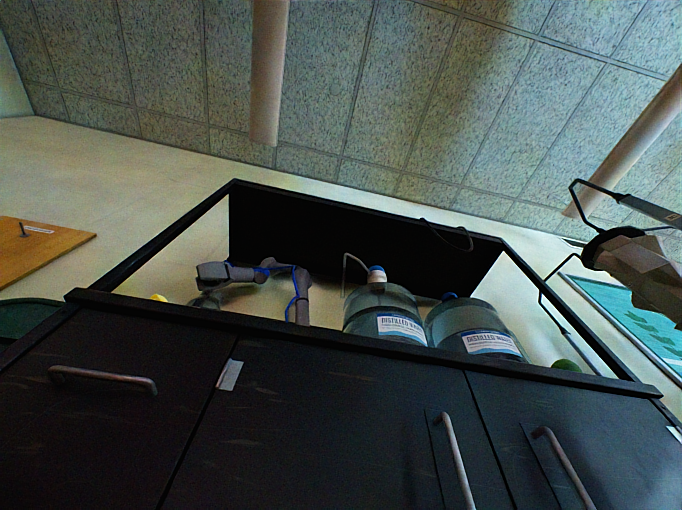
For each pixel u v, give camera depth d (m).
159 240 0.646
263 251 1.265
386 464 0.365
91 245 1.182
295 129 2.365
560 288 1.867
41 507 0.266
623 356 1.385
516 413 0.476
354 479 0.343
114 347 0.413
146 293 1.034
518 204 2.715
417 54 2.034
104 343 0.415
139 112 2.320
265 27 1.658
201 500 0.296
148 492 0.292
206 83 2.186
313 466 0.345
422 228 1.122
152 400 0.365
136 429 0.335
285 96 2.220
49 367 0.370
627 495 0.403
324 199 1.105
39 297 0.919
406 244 1.220
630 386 0.578
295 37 1.996
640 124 1.935
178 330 0.462
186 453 0.327
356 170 2.560
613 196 0.953
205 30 1.987
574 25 1.914
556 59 2.029
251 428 0.364
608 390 0.571
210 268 0.976
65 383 0.359
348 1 1.874
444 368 0.523
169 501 0.290
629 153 2.026
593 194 2.221
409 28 1.948
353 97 2.208
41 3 1.925
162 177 1.903
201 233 1.445
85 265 1.081
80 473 0.292
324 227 1.180
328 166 2.545
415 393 0.464
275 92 1.872
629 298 1.953
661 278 0.986
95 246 1.183
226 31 1.987
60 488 0.280
